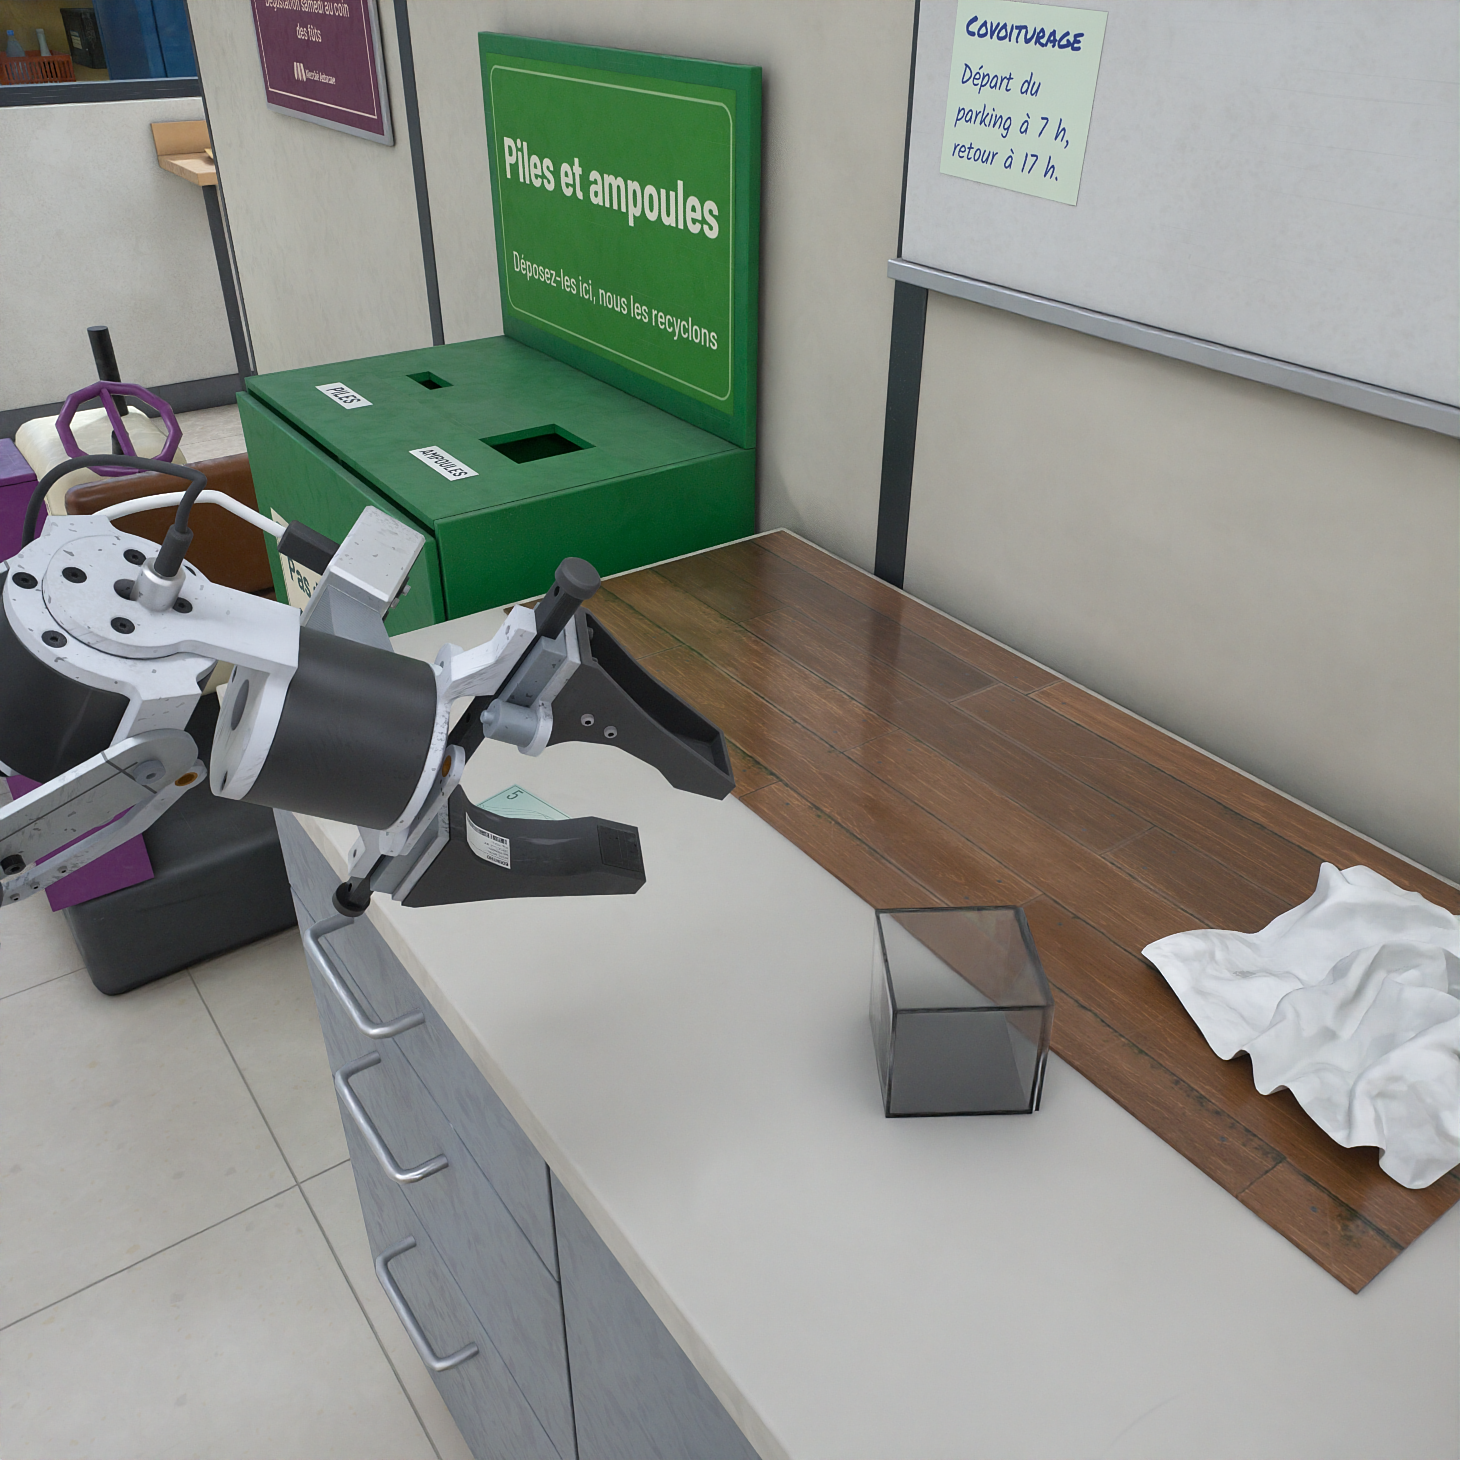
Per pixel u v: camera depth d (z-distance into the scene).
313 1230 1.625
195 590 0.359
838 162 1.114
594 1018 0.722
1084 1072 0.687
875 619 1.140
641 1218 0.610
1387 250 0.745
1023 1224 0.609
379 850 0.444
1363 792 0.882
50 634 0.330
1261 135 0.785
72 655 0.329
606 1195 0.621
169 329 4.236
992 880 0.826
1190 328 0.865
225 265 3.890
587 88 1.349
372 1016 1.033
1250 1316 0.569
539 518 1.206
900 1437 0.522
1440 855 0.849
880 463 1.189
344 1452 1.389
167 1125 1.766
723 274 1.254
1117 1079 0.683
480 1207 0.926
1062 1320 0.567
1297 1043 0.681
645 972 0.754
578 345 1.531
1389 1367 0.550
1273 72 0.767
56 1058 1.869
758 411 1.320
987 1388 0.540
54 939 2.089
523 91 1.457
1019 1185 0.628
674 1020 0.721
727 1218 0.610
